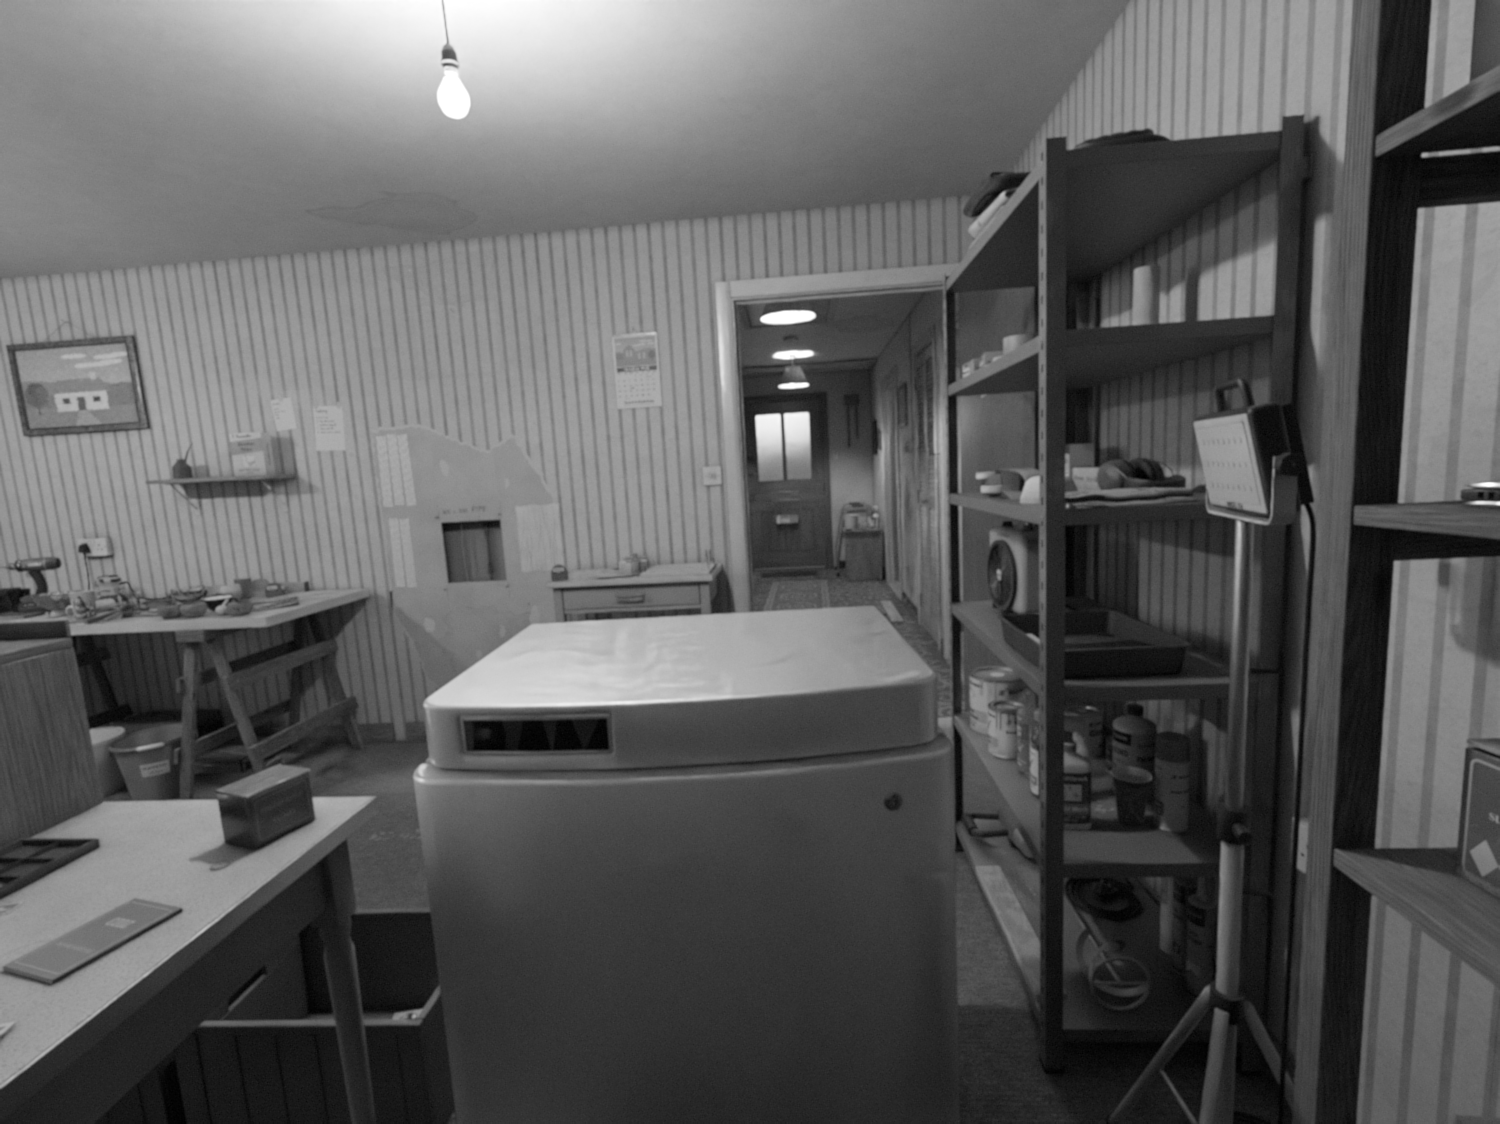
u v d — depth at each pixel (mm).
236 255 3317
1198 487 1601
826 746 950
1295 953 1346
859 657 1089
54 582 3665
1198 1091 1413
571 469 3383
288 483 3497
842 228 3143
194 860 1038
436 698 1002
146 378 3476
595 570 3369
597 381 3316
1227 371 1474
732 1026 961
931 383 4791
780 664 1076
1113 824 1551
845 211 3133
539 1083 991
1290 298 1235
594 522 3411
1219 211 1476
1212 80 1479
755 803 920
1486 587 935
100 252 3177
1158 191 1375
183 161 2375
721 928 942
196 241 3110
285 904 1073
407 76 1961
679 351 3270
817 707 941
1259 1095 1397
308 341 3391
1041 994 1476
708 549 3388
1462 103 540
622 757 943
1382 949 1136
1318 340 1214
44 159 2308
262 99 2033
